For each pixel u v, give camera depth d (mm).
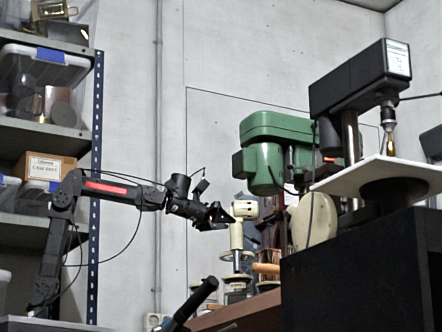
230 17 3972
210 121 3755
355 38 4309
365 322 1680
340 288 1763
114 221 3403
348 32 4298
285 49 4073
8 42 3058
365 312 1685
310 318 1838
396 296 1614
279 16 4114
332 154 2074
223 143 3754
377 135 4193
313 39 4175
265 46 4021
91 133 3014
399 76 1908
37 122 2929
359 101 1987
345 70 2019
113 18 3670
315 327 1818
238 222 3072
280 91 3986
